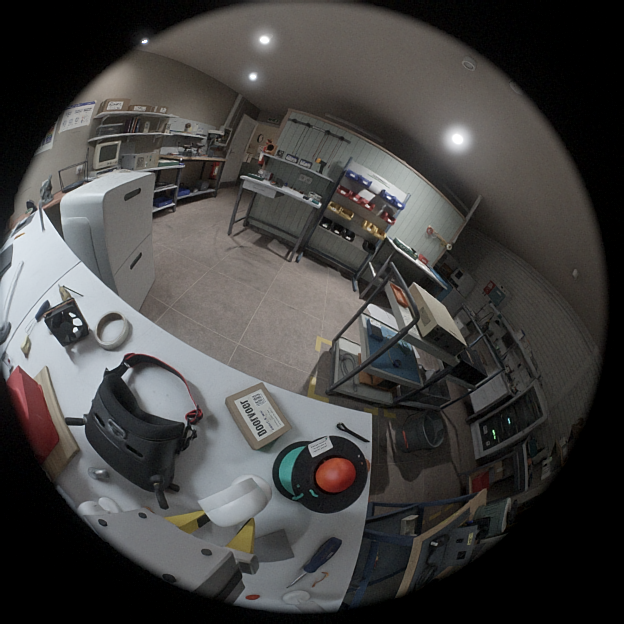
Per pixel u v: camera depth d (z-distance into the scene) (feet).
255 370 3.540
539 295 3.438
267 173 6.090
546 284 2.933
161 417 0.613
